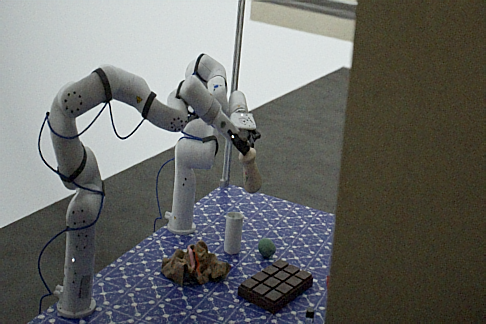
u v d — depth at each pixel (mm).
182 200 2847
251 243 2872
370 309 1087
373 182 1079
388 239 1074
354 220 1091
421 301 1060
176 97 2305
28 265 4370
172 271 2477
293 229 3072
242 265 2676
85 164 2187
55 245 4670
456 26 1030
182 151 2836
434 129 1045
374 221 1080
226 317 2310
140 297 2343
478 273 1030
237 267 2654
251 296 2423
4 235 4689
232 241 2745
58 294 2220
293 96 9922
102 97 2134
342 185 1096
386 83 1067
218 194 3320
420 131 1052
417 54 1050
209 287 2479
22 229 4812
